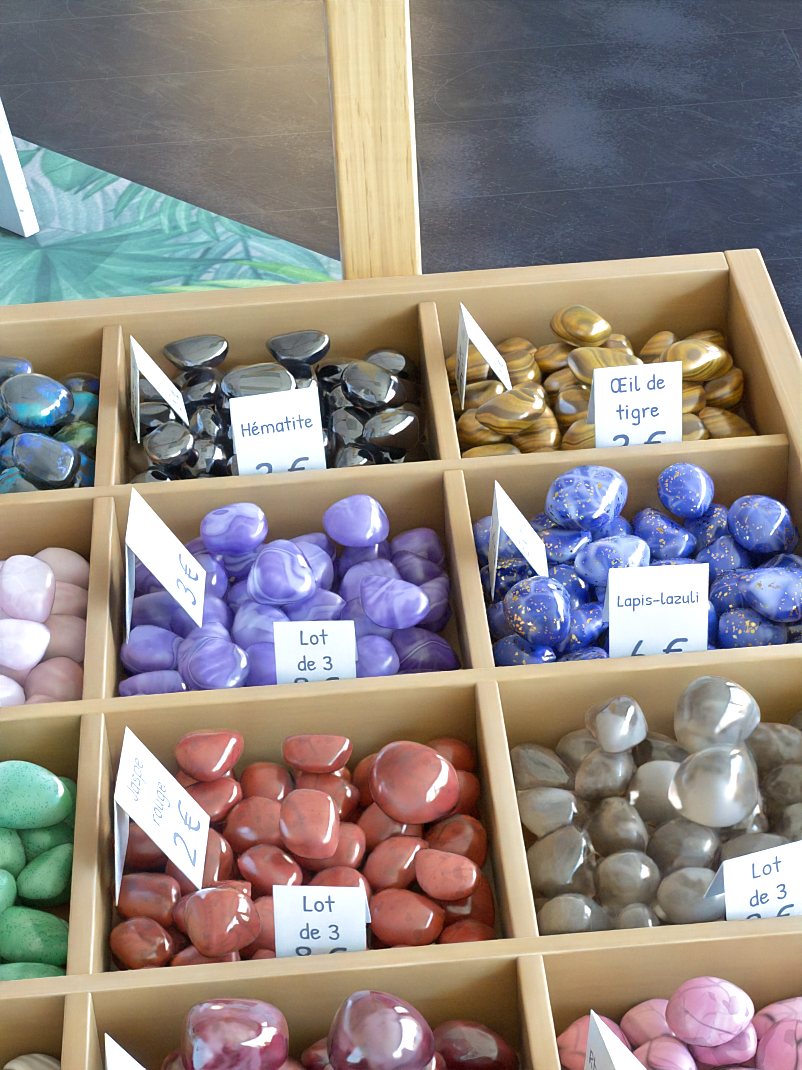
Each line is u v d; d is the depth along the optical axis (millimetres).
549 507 730
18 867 635
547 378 811
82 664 716
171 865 630
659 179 2697
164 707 660
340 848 626
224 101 2910
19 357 817
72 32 3093
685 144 2763
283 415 747
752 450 750
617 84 2898
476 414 781
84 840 618
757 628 693
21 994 575
